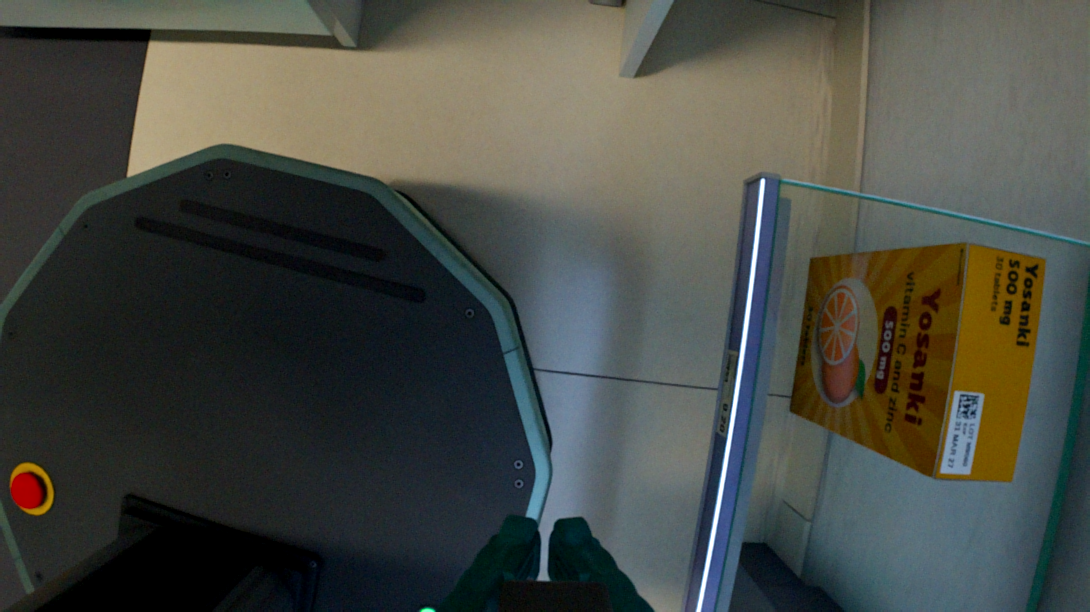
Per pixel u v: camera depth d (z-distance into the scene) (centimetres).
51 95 67.9
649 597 74.6
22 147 68.0
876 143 62.4
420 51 69.8
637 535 74.1
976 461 19.4
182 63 68.5
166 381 44.9
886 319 23.6
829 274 29.1
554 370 72.6
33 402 44.4
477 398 46.0
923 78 53.8
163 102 68.7
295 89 69.4
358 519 46.1
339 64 69.5
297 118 69.6
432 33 69.8
